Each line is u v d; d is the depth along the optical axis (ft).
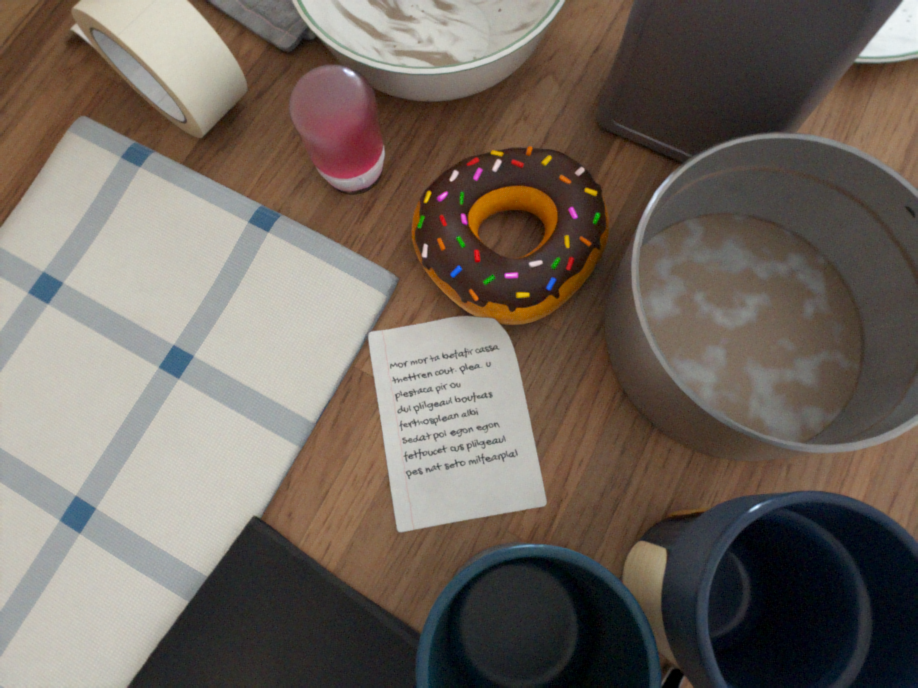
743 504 0.675
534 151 1.064
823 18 0.784
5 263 1.136
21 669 0.960
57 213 1.159
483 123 1.214
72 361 1.092
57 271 1.130
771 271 1.106
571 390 1.077
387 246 1.153
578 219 1.024
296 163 1.202
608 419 1.063
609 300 1.059
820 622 0.792
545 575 0.968
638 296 0.855
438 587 1.002
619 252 1.139
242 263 1.121
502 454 1.051
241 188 1.191
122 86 1.258
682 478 1.035
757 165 0.984
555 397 1.075
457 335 1.101
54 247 1.142
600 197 1.052
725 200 1.085
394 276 1.113
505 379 1.082
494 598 0.962
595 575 0.679
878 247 0.991
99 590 0.992
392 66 0.993
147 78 1.185
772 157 0.962
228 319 1.105
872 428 0.870
